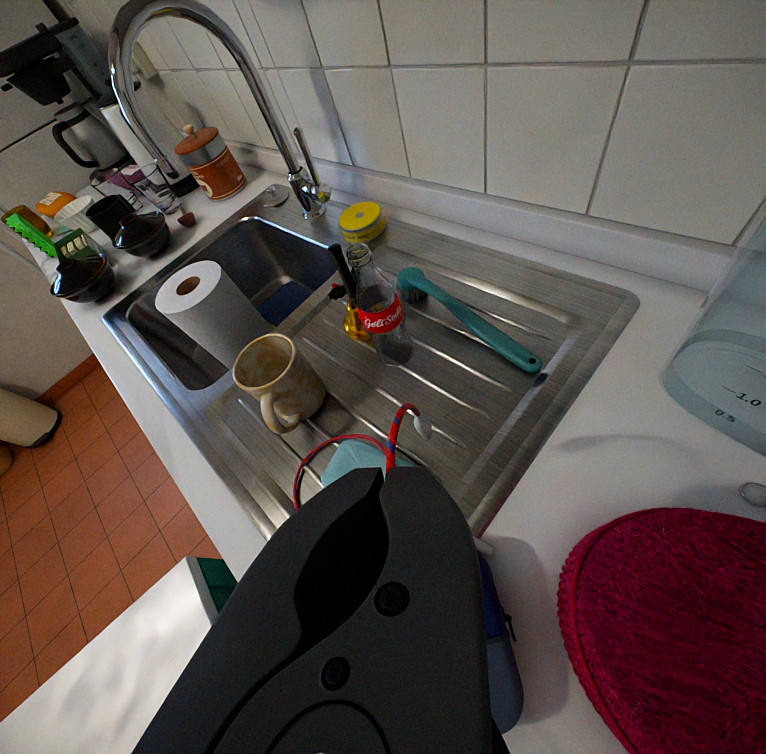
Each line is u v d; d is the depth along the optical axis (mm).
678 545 197
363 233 581
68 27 877
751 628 159
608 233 411
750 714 141
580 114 355
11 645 1327
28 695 1212
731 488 287
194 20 433
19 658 1292
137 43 855
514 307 450
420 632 70
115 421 1850
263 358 421
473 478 342
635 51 295
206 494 414
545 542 300
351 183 678
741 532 194
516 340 422
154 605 340
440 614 73
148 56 877
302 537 100
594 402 354
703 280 380
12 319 1773
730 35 256
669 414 330
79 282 673
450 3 358
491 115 415
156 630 326
